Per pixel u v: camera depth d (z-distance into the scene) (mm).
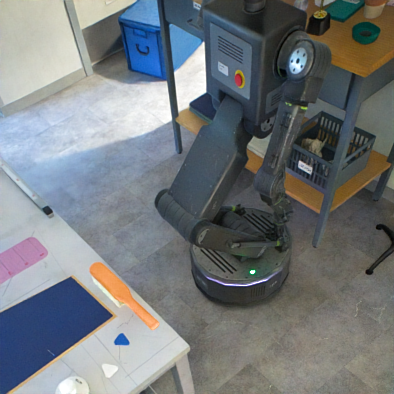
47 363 978
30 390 948
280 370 1916
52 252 1173
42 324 1039
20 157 2972
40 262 1157
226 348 2006
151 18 3110
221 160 1479
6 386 956
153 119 3064
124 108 3167
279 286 2049
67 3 3059
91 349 990
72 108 3227
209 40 1350
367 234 2292
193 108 2589
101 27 3376
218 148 1487
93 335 1011
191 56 3433
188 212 1577
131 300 983
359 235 2294
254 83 1283
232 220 1947
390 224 2310
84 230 2542
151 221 2528
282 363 1934
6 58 3026
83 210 2638
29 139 3072
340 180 2117
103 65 3495
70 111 3210
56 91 3351
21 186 1315
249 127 1421
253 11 1240
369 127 2250
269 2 1263
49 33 3102
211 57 1380
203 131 1530
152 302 2202
